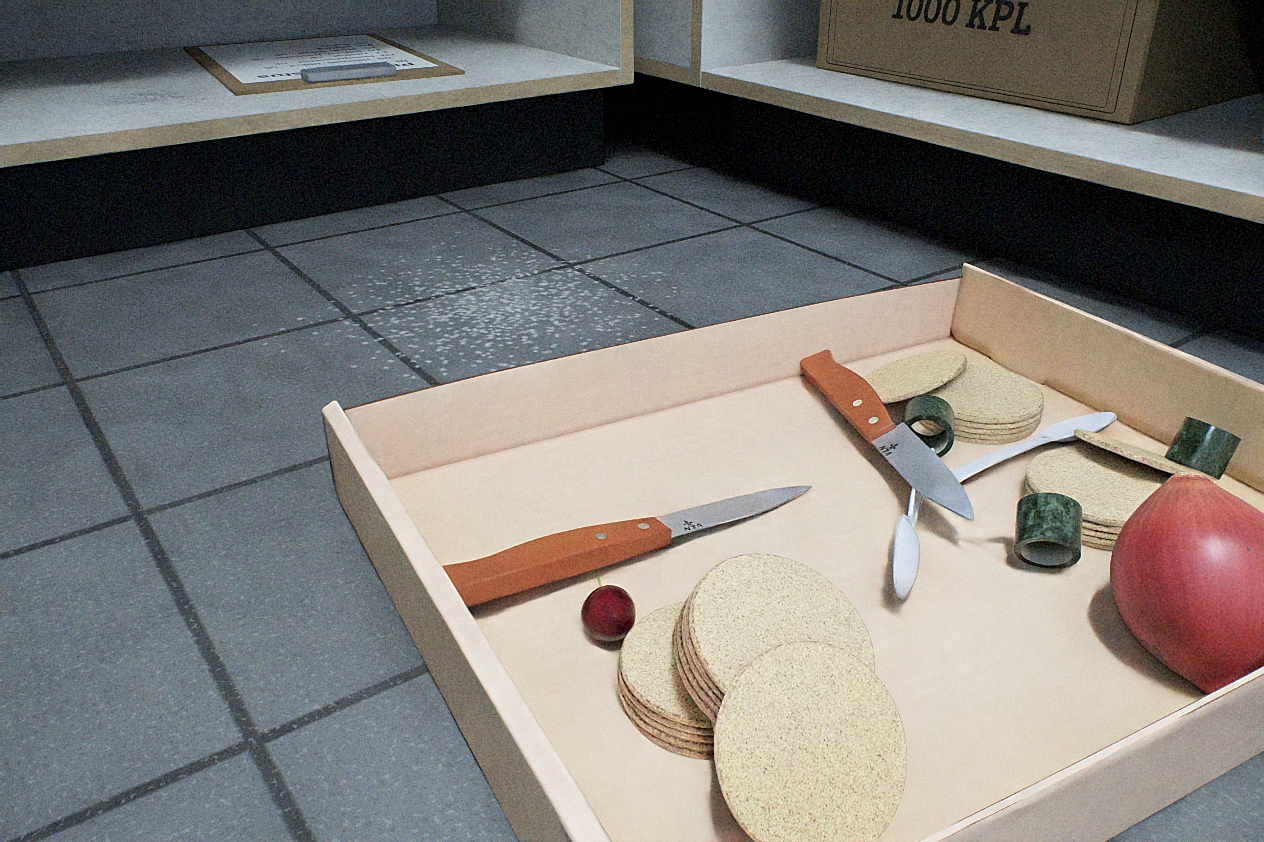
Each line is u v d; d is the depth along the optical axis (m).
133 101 0.950
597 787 0.385
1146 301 0.816
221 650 0.458
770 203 1.066
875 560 0.511
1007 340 0.705
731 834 0.366
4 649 0.459
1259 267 0.739
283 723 0.419
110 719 0.421
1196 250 0.773
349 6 1.342
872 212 1.026
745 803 0.348
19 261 0.895
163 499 0.568
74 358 0.733
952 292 0.736
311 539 0.534
